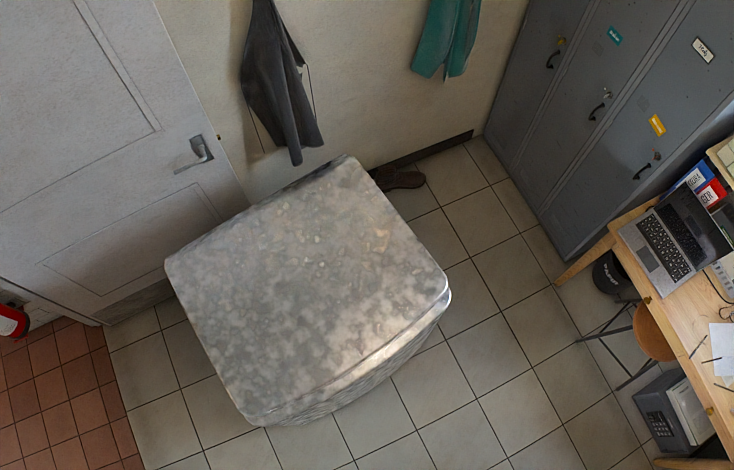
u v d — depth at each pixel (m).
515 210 2.534
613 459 2.017
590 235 2.075
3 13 0.750
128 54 1.029
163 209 1.657
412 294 1.342
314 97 1.773
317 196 1.460
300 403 1.305
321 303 1.328
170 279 1.347
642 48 1.335
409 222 2.497
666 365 2.196
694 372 1.488
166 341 2.226
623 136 1.607
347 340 1.288
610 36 1.441
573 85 1.751
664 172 1.528
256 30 1.288
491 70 2.151
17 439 1.983
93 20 0.892
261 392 1.227
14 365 2.136
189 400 2.116
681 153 1.380
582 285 2.369
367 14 1.501
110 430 2.039
